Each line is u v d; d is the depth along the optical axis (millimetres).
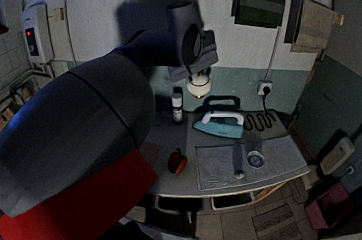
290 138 648
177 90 779
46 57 540
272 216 705
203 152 591
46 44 531
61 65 653
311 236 370
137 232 58
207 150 602
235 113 656
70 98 66
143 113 116
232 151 600
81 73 87
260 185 433
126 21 594
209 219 757
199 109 851
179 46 289
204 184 447
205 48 486
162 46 296
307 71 780
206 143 642
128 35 625
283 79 791
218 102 834
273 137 673
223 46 677
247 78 768
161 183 435
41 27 467
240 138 676
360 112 727
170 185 432
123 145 85
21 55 509
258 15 478
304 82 819
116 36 622
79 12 542
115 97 93
